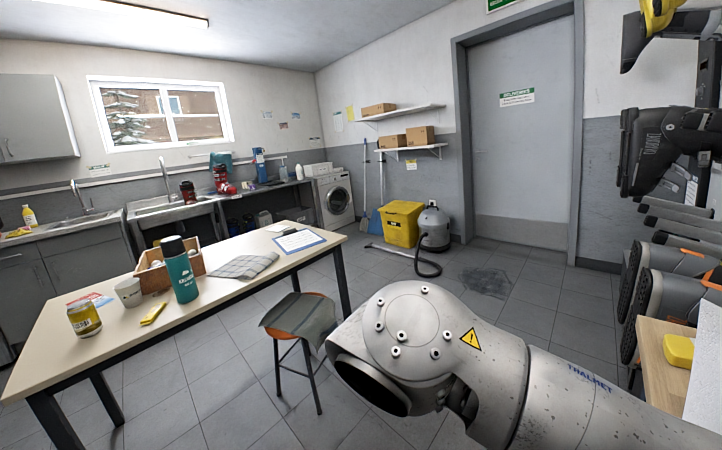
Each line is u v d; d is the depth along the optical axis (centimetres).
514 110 224.5
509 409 11.9
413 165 288.7
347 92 338.9
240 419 107.7
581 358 117.4
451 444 90.3
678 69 135.3
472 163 262.3
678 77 136.1
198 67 268.1
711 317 23.8
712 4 67.6
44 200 187.7
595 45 159.8
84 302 69.7
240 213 310.2
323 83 370.7
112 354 63.9
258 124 322.1
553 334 134.8
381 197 320.3
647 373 35.4
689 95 134.4
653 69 143.0
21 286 147.5
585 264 191.1
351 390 117.9
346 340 15.2
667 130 67.8
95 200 212.0
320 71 369.5
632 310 60.8
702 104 107.0
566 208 212.2
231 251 129.5
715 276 55.5
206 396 120.3
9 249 143.4
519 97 219.1
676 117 66.4
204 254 129.0
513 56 215.1
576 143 178.6
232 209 302.9
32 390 51.4
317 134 391.9
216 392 122.3
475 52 236.4
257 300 203.4
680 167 67.8
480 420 12.3
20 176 176.8
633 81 150.8
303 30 240.5
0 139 152.2
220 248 135.6
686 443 10.0
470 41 224.2
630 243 168.8
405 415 14.2
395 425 99.9
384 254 263.2
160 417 109.7
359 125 336.8
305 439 97.6
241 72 302.6
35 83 163.5
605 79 160.3
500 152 241.2
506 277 195.2
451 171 256.9
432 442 91.9
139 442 98.1
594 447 10.1
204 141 290.0
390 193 324.3
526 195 233.0
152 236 244.9
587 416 10.9
